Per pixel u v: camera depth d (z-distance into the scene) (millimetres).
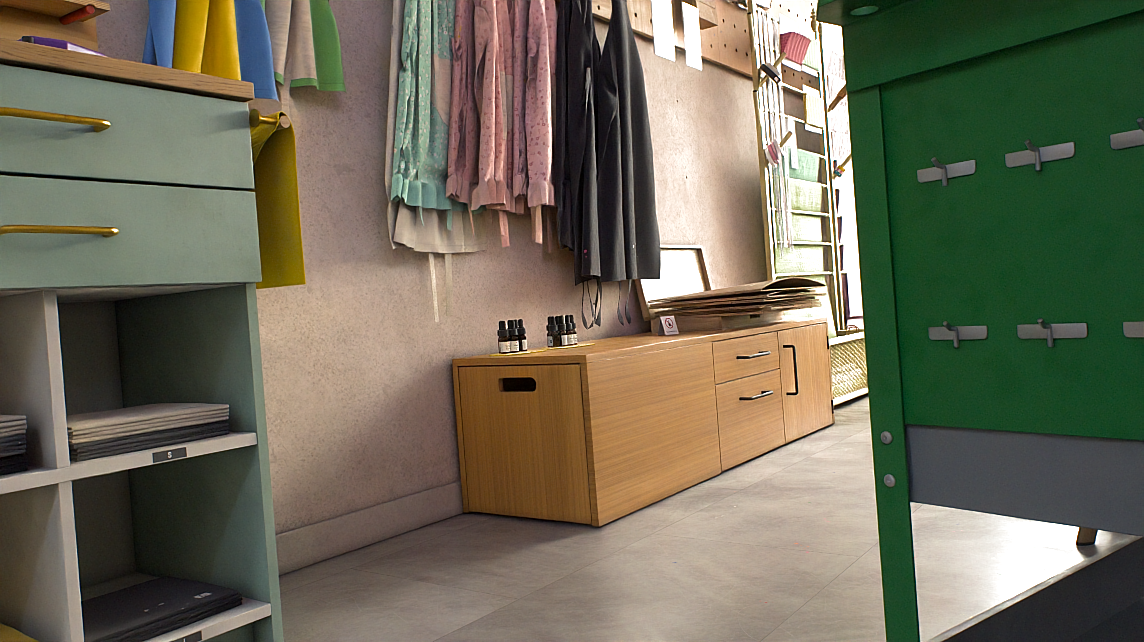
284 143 1422
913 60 781
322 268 2001
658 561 1757
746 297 2761
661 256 3199
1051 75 699
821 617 1396
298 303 1944
